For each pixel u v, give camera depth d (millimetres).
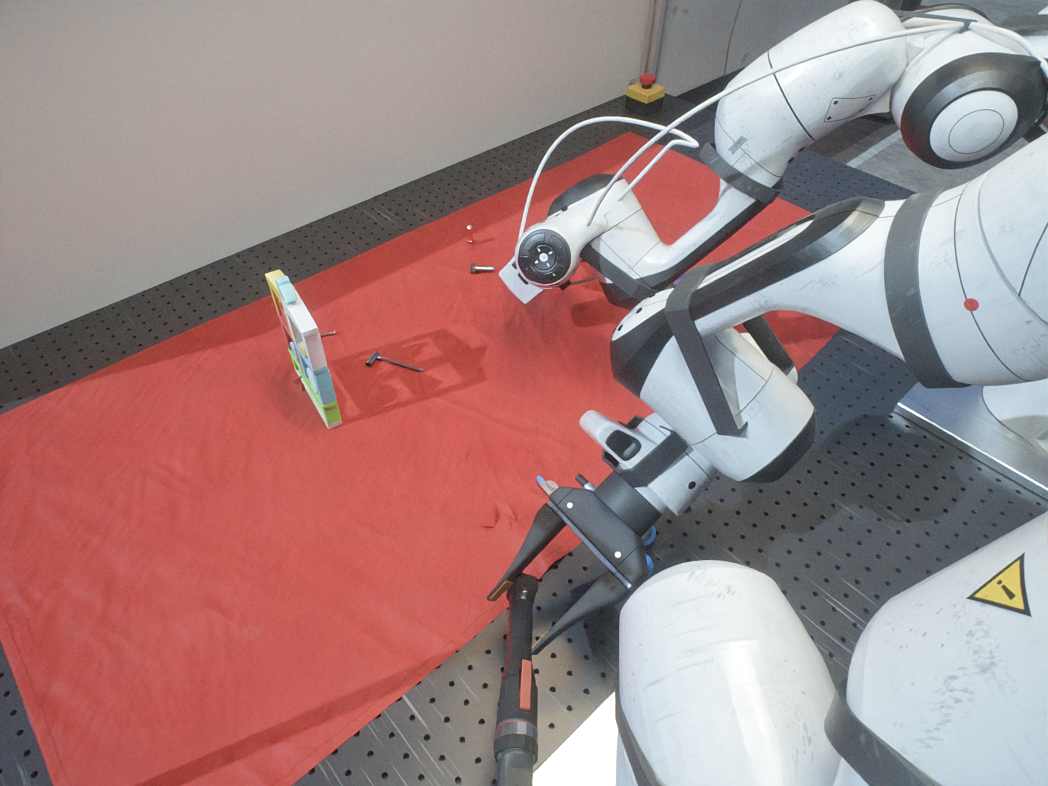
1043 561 196
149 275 1148
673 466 603
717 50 2544
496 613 749
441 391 988
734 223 775
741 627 324
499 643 726
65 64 907
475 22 1308
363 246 1251
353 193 1337
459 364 1028
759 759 283
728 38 2551
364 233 1281
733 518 837
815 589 770
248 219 1214
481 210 1338
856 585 774
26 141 926
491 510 843
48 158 954
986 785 191
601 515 634
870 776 215
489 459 900
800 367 1025
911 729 210
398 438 925
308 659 712
